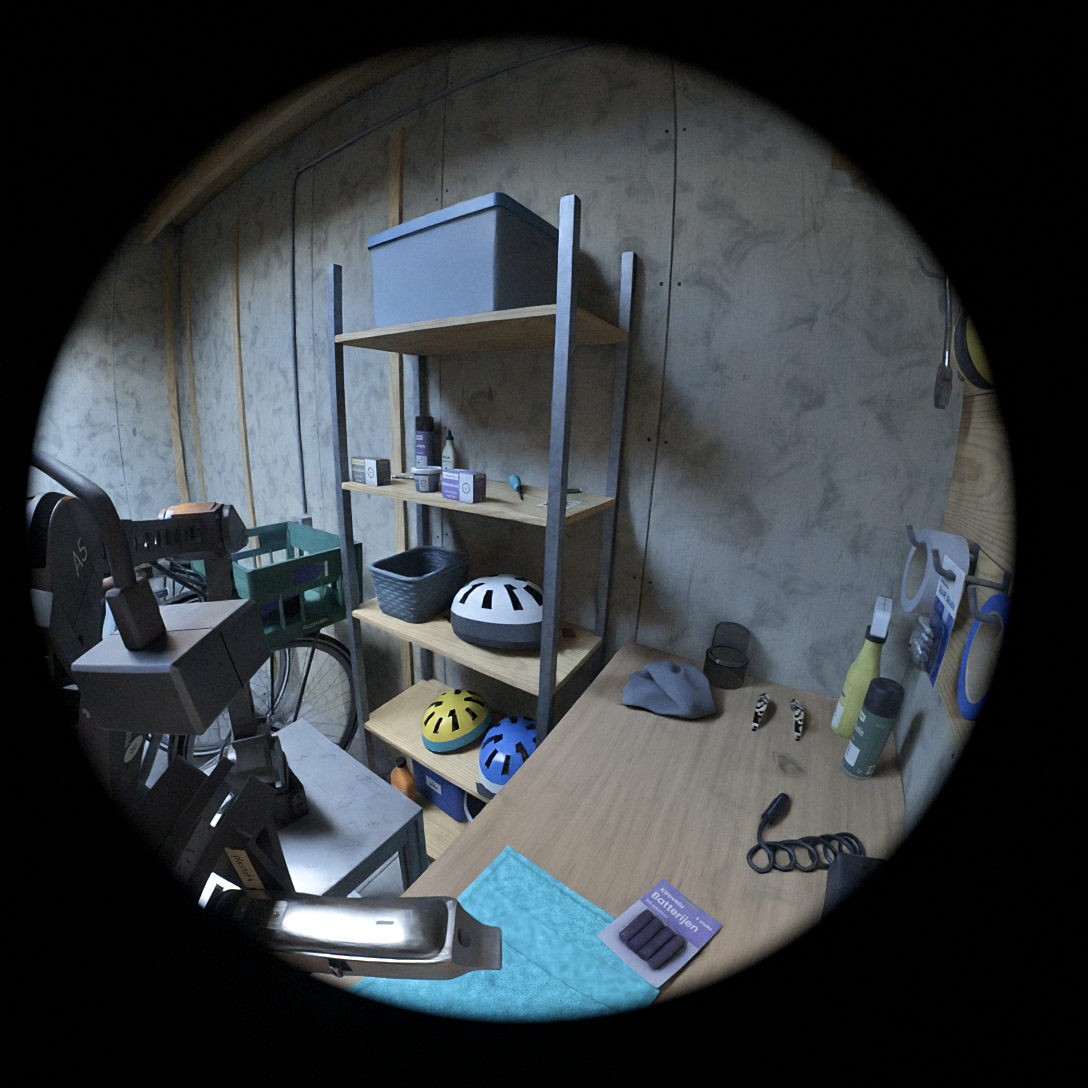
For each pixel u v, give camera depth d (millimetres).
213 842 159
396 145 1072
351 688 1609
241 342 1728
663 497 902
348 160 1200
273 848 191
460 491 839
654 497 913
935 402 541
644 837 511
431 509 1284
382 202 1158
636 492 932
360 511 1475
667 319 827
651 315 840
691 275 783
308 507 1654
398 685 1560
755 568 829
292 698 2056
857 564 727
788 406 743
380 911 166
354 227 1237
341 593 1264
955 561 449
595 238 865
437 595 1084
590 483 987
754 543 822
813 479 744
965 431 543
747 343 758
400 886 1197
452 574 1116
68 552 156
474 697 1183
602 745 676
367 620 1080
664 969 344
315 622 1209
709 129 697
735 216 717
